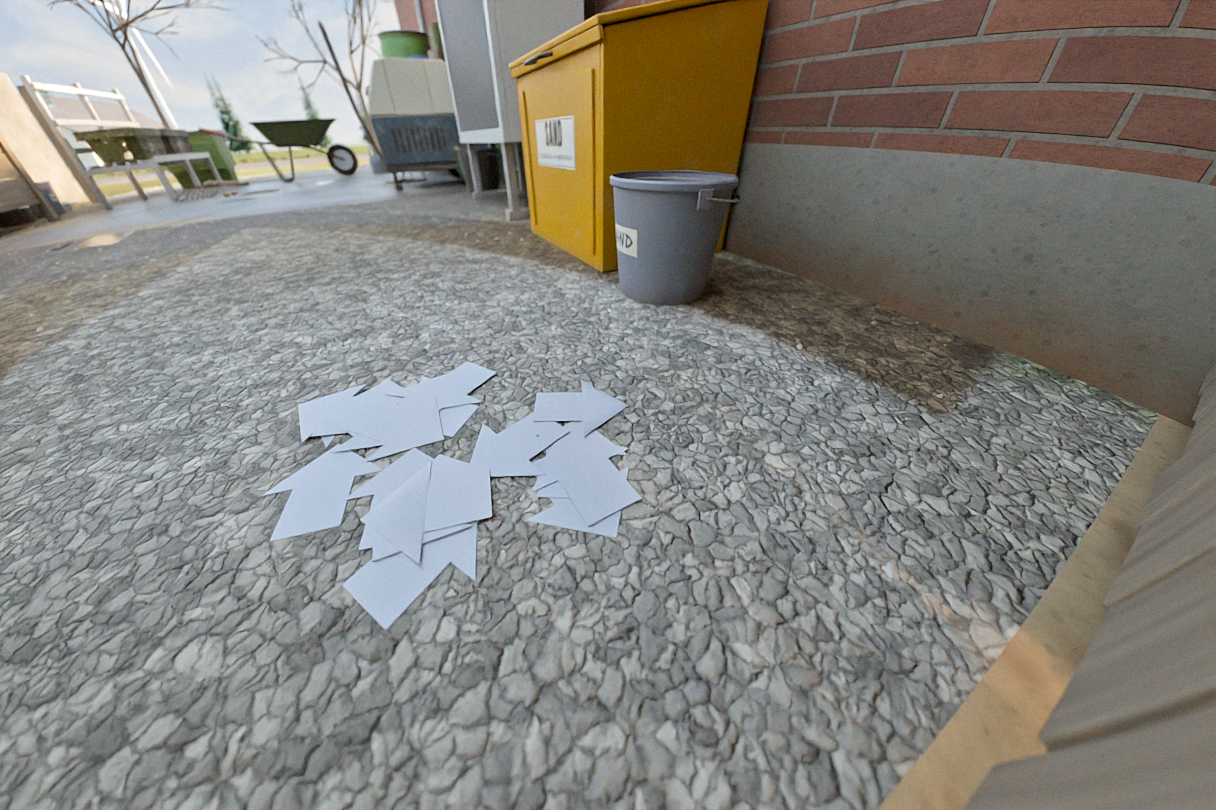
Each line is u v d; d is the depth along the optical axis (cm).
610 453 43.0
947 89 58.8
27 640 26.3
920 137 64.4
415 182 322.2
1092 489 37.3
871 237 77.4
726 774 21.1
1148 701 11.1
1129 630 15.3
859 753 21.6
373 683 25.1
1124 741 10.5
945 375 56.3
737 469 41.0
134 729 22.4
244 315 80.0
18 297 99.3
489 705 24.1
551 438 45.0
